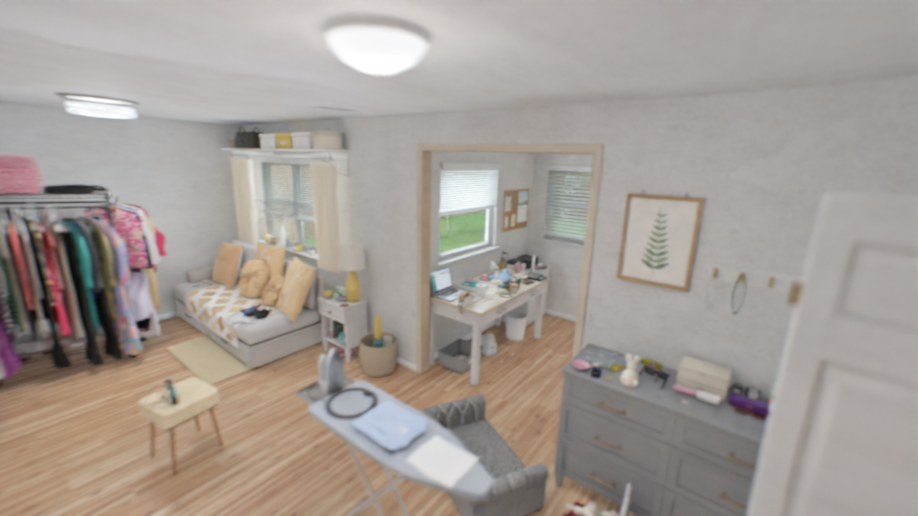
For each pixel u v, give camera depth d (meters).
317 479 2.674
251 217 5.316
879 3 0.990
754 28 1.139
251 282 4.602
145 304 4.143
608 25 1.124
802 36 1.213
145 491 2.566
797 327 1.044
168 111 3.954
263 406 3.429
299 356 4.299
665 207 2.367
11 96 3.453
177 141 4.937
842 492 1.044
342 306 4.024
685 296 2.394
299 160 4.689
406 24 1.141
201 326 4.651
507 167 4.892
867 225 0.933
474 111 3.100
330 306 4.150
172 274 5.131
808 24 1.115
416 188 3.628
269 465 2.783
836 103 1.876
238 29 1.261
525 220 5.480
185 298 4.793
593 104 2.535
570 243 5.292
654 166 2.378
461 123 3.196
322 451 2.928
